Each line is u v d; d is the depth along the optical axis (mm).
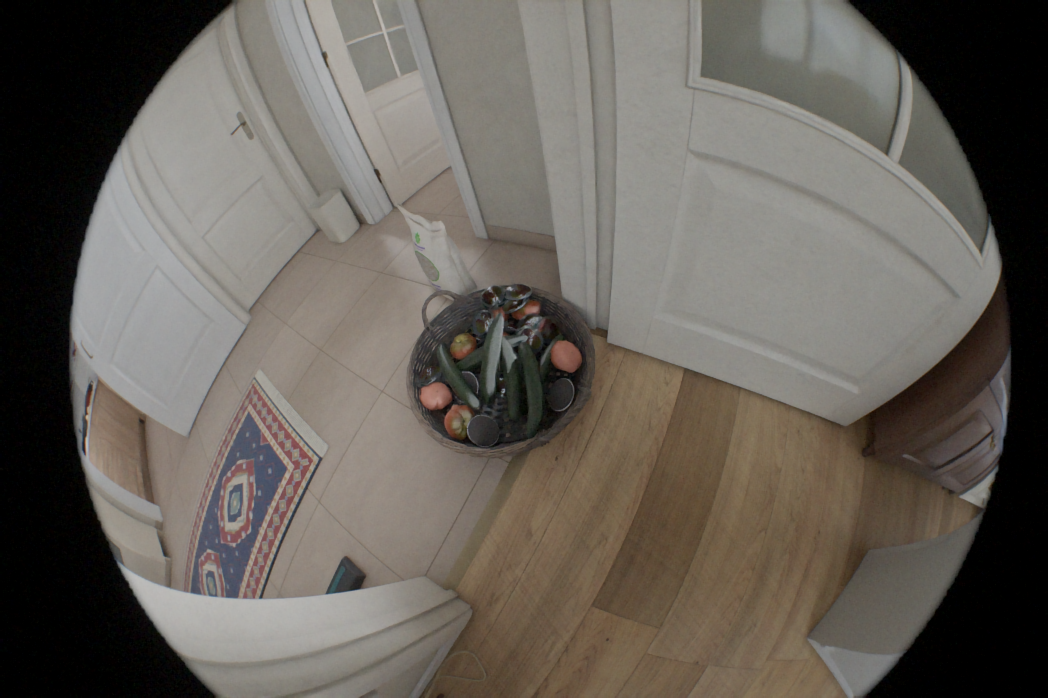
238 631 113
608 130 432
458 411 775
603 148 468
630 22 222
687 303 643
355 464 833
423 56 588
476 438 760
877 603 221
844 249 325
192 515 728
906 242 219
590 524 682
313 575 640
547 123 465
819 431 673
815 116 203
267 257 1432
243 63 496
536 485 751
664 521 656
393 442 859
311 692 112
